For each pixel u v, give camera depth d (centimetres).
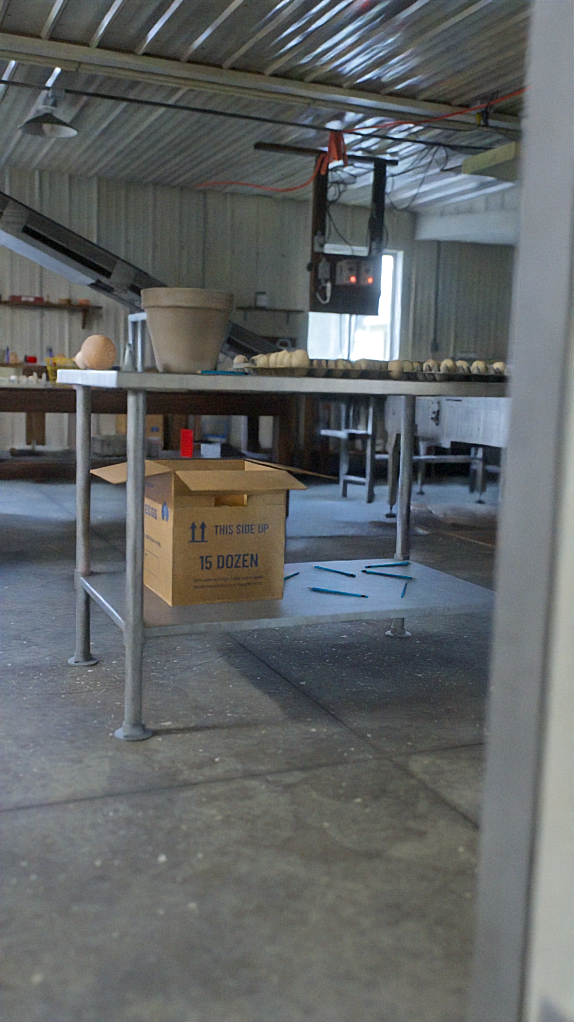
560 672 90.2
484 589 279.9
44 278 769.6
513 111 560.4
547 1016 92.9
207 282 821.9
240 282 833.3
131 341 637.7
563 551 89.4
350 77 507.5
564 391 94.6
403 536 321.4
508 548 105.5
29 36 456.8
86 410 274.8
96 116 591.3
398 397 610.7
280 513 256.1
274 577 257.9
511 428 104.5
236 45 464.1
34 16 434.0
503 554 106.4
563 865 90.3
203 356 252.0
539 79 98.7
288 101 529.0
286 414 584.8
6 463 525.3
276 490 254.7
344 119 580.3
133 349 638.9
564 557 89.3
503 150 552.5
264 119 574.4
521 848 102.4
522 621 103.5
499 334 942.3
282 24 434.6
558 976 91.3
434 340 909.3
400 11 415.0
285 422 585.2
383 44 456.3
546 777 92.5
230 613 242.0
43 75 512.6
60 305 753.7
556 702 90.8
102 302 789.9
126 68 484.4
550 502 96.7
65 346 782.8
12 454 539.7
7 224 557.7
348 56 469.1
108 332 795.1
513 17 417.6
